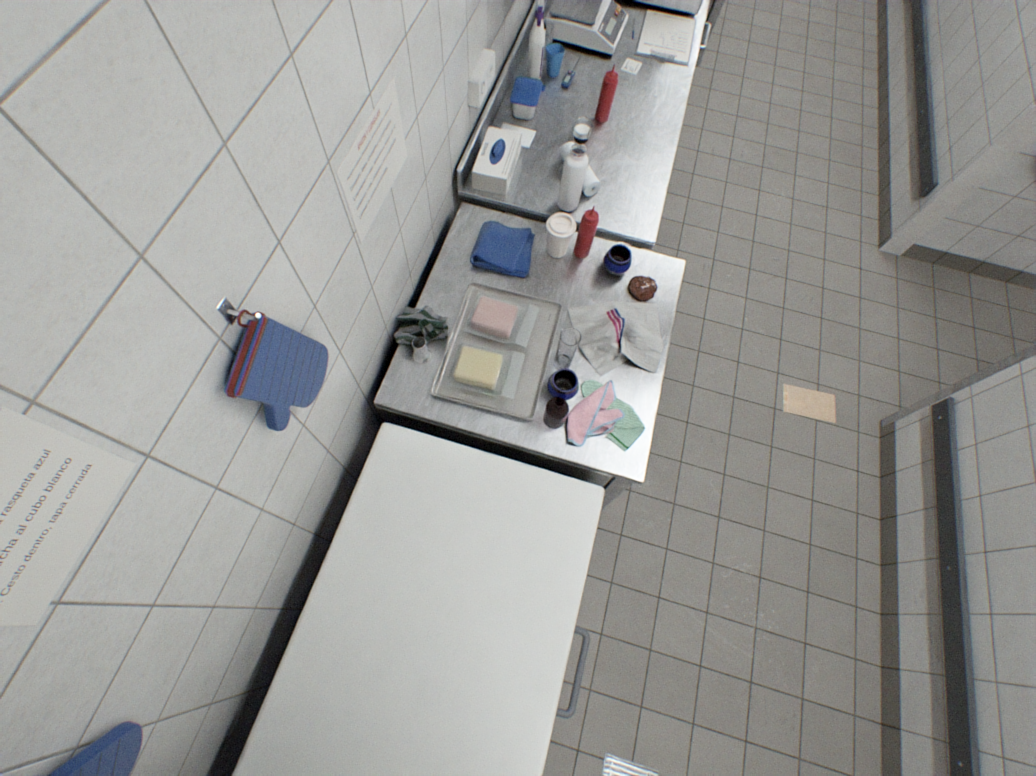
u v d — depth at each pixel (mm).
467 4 1417
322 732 1115
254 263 829
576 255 1662
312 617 1205
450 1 1298
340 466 1466
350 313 1240
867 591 2135
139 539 749
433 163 1510
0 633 575
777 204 2987
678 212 2926
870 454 2383
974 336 2678
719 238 2863
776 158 3140
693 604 2082
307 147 880
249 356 815
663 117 1955
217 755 1212
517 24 1986
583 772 1836
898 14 3464
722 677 1980
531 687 1168
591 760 1852
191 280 705
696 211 2936
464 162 1694
